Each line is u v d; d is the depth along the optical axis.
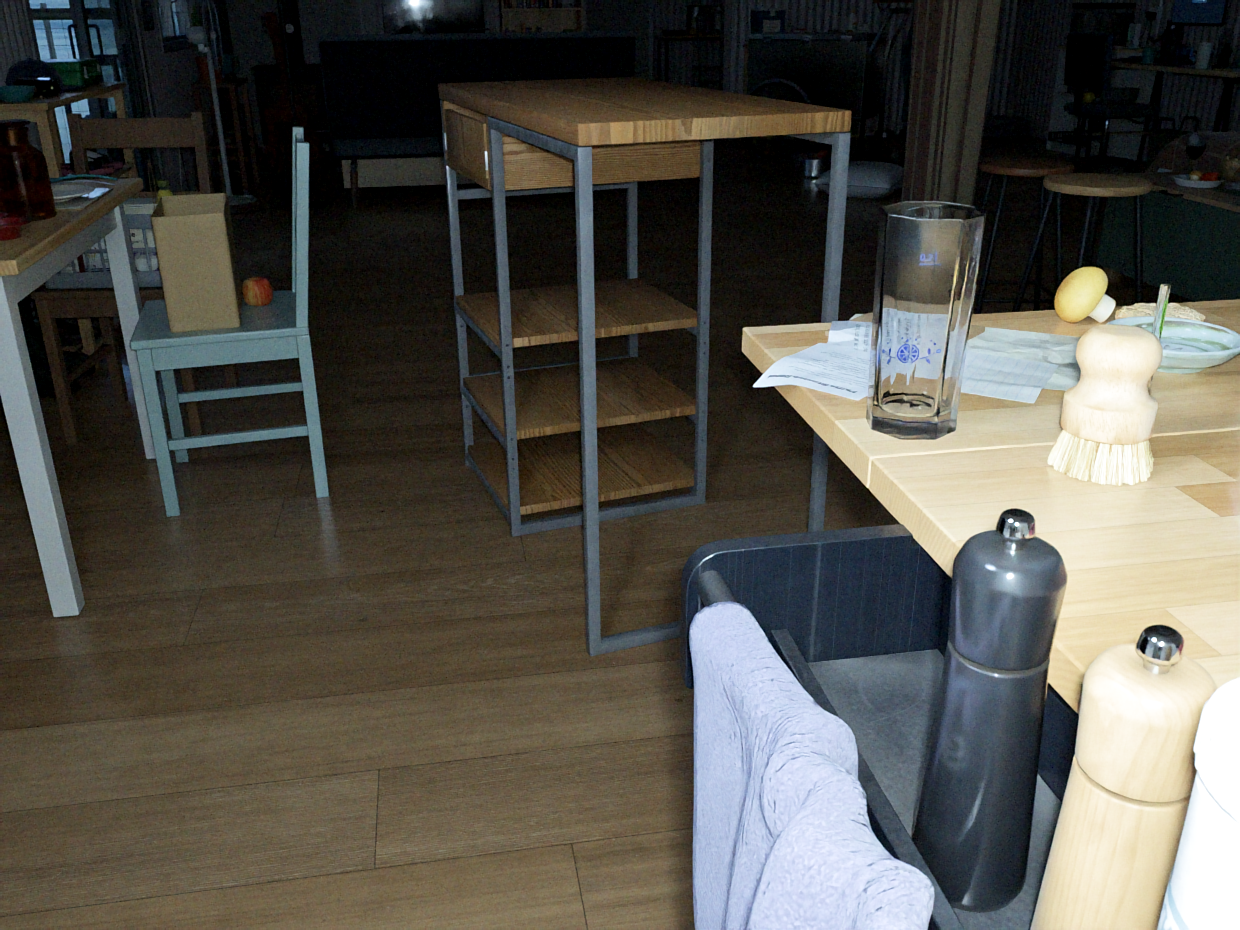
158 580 2.408
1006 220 6.188
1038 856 0.482
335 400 3.488
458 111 2.592
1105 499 0.605
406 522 2.666
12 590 2.373
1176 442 0.681
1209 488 0.618
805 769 0.427
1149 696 0.346
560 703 1.974
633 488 2.683
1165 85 8.092
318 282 4.963
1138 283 3.421
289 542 2.572
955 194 5.028
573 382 2.836
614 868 1.597
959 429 0.704
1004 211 6.448
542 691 2.008
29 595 2.352
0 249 2.026
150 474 2.952
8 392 2.071
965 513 0.591
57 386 3.087
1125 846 0.364
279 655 2.127
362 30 9.017
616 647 2.124
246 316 2.720
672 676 2.049
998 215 3.720
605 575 2.411
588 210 1.788
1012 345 0.867
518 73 6.523
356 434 3.212
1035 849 0.486
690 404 2.673
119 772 1.807
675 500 2.713
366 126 6.548
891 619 0.623
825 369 0.815
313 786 1.771
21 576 2.431
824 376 0.801
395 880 1.579
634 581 2.385
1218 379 0.790
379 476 2.926
